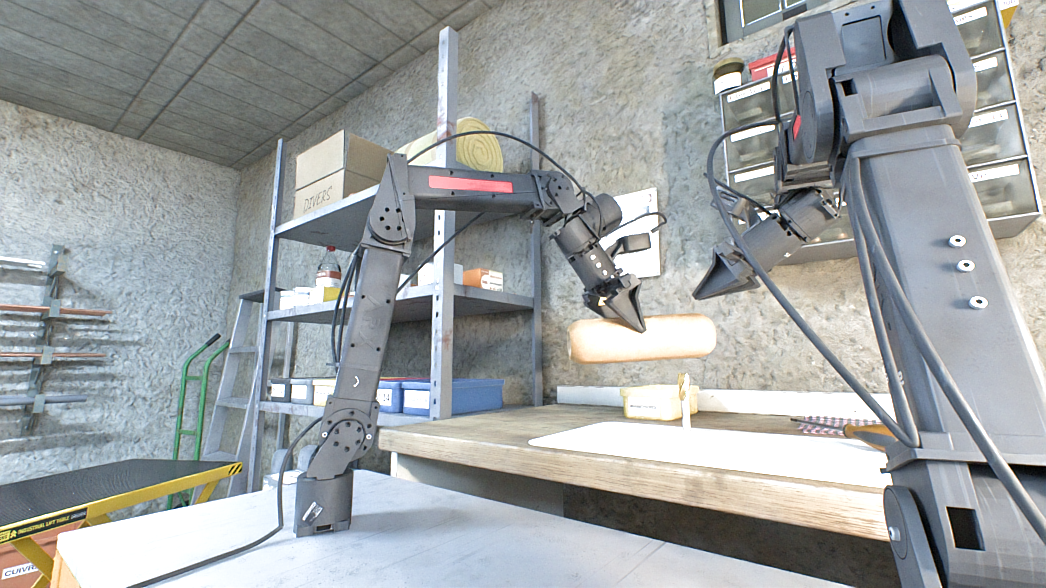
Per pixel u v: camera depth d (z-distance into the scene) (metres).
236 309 2.840
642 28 1.291
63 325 2.330
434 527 0.509
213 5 1.673
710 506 0.461
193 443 2.720
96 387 2.404
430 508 0.577
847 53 0.338
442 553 0.439
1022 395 0.206
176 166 2.790
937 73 0.281
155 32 1.805
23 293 2.231
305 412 1.379
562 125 1.418
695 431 0.719
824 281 0.940
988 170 0.687
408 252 0.577
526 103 1.525
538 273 1.373
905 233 0.254
